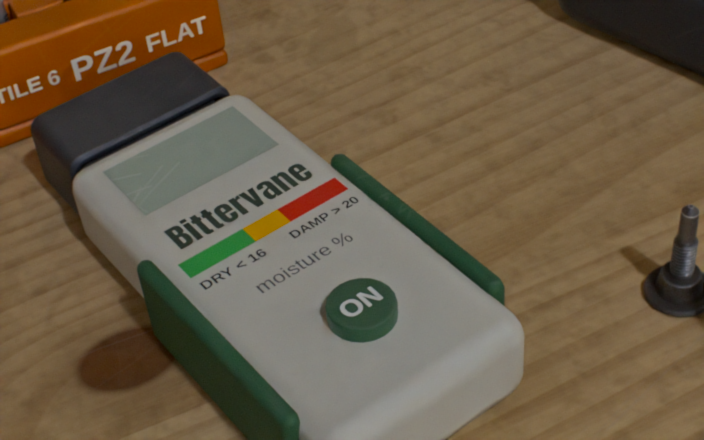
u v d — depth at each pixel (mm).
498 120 360
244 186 308
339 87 377
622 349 293
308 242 291
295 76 382
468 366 264
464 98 368
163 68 347
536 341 297
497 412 282
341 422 252
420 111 365
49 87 361
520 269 315
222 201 304
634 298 305
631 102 362
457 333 267
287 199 303
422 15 402
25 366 302
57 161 327
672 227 322
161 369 299
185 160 316
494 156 348
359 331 265
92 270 326
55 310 316
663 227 322
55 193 350
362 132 360
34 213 344
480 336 267
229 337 273
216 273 286
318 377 261
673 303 300
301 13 408
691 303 300
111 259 316
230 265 288
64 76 361
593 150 347
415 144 354
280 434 256
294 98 374
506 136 354
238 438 282
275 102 373
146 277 287
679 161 341
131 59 369
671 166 340
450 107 366
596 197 333
